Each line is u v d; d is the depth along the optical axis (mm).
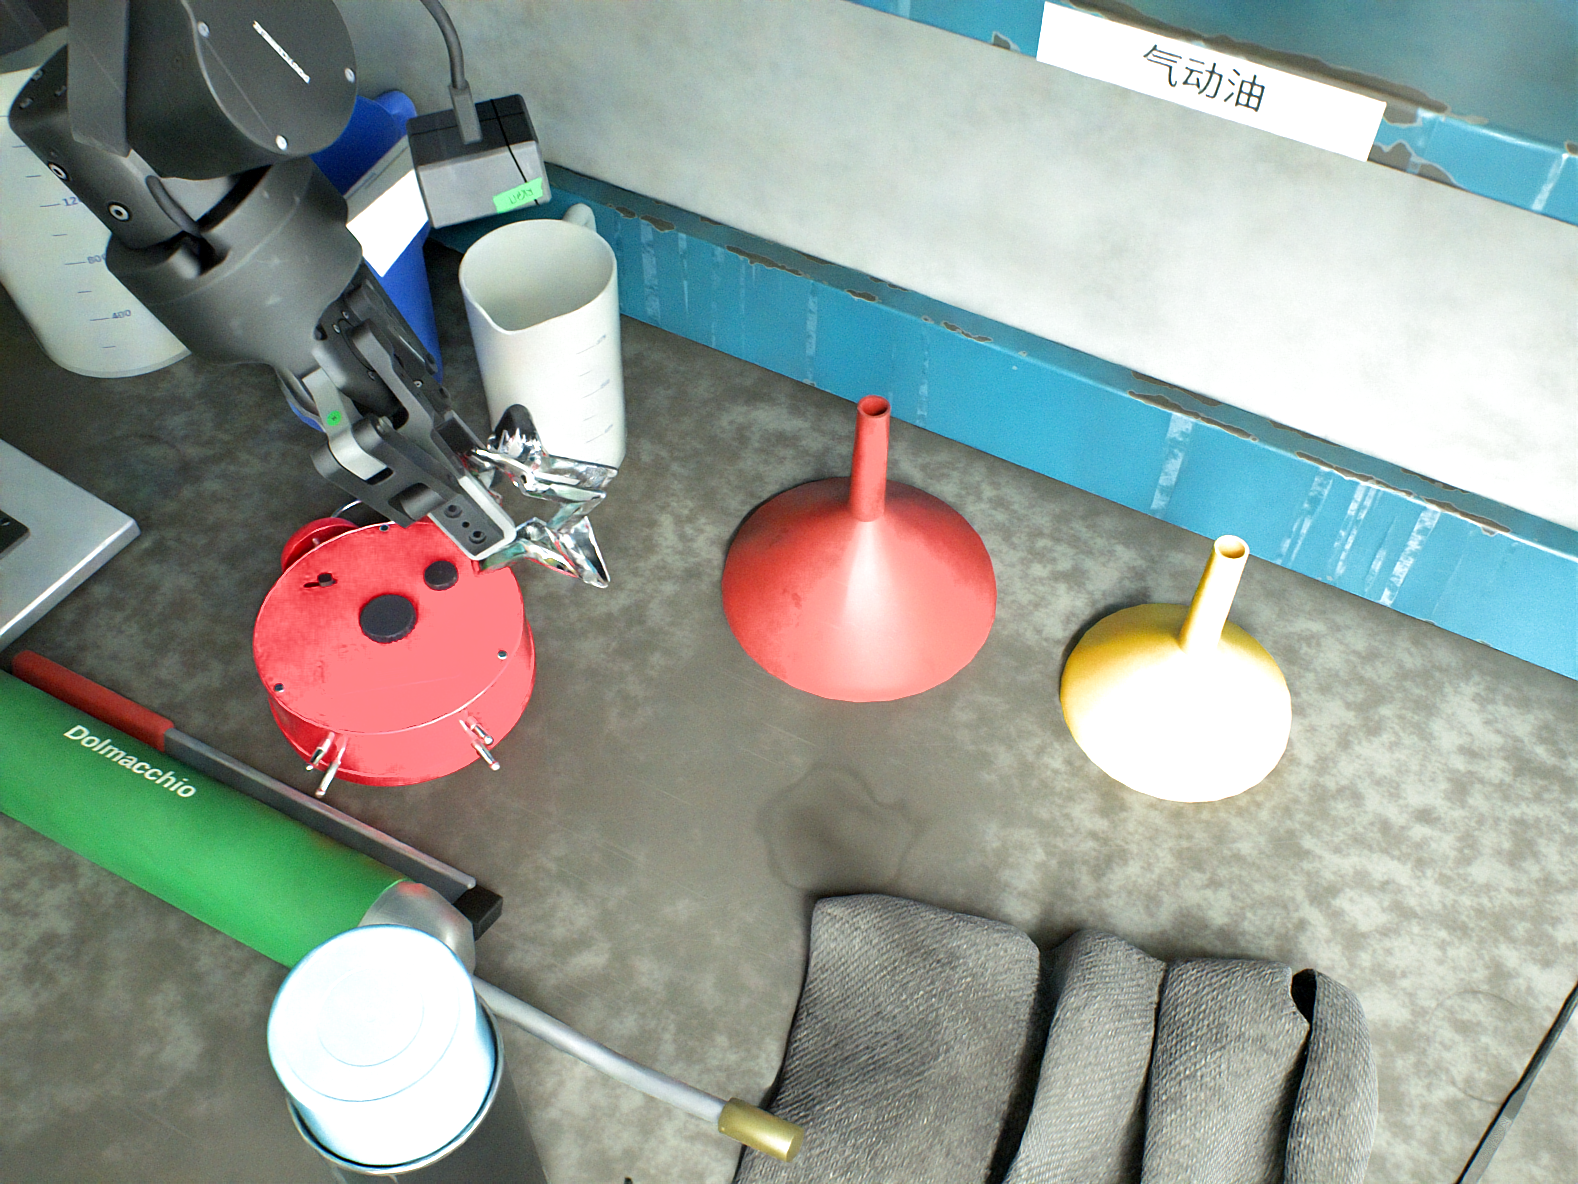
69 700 745
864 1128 621
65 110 461
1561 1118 648
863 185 813
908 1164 612
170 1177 623
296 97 451
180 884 657
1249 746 739
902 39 738
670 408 897
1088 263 779
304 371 527
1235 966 638
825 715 768
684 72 817
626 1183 623
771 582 783
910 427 891
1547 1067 661
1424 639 803
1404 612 811
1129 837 728
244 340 515
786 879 712
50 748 683
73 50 432
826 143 805
